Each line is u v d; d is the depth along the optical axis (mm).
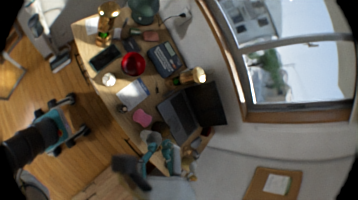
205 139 856
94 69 389
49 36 322
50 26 284
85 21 329
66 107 699
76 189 582
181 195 95
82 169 713
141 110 506
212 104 653
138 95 533
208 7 476
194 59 689
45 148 223
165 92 638
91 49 376
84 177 702
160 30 626
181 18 552
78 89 792
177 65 631
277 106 569
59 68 628
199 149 807
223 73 613
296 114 432
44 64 492
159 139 491
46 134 262
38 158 343
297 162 454
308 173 304
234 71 582
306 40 244
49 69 547
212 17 486
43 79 501
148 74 573
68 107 714
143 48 554
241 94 634
